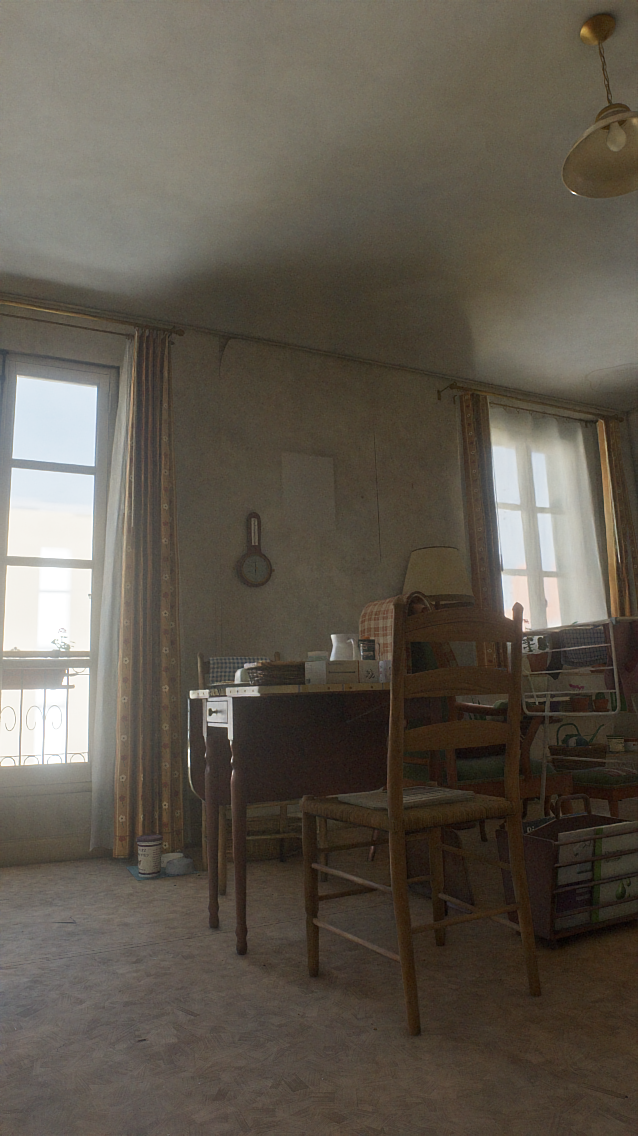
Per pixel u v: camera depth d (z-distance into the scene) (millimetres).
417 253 3382
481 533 4305
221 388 4004
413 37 2224
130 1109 1200
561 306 3889
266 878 2810
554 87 2428
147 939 2109
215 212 3043
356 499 4251
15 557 3404
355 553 4180
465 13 2141
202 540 3794
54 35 2163
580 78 2390
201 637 3696
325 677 1790
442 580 3846
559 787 2878
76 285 3540
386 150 2716
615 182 2248
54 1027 1525
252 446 4021
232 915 2332
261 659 3247
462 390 4764
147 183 2848
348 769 2582
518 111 2535
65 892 2662
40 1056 1393
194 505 3810
